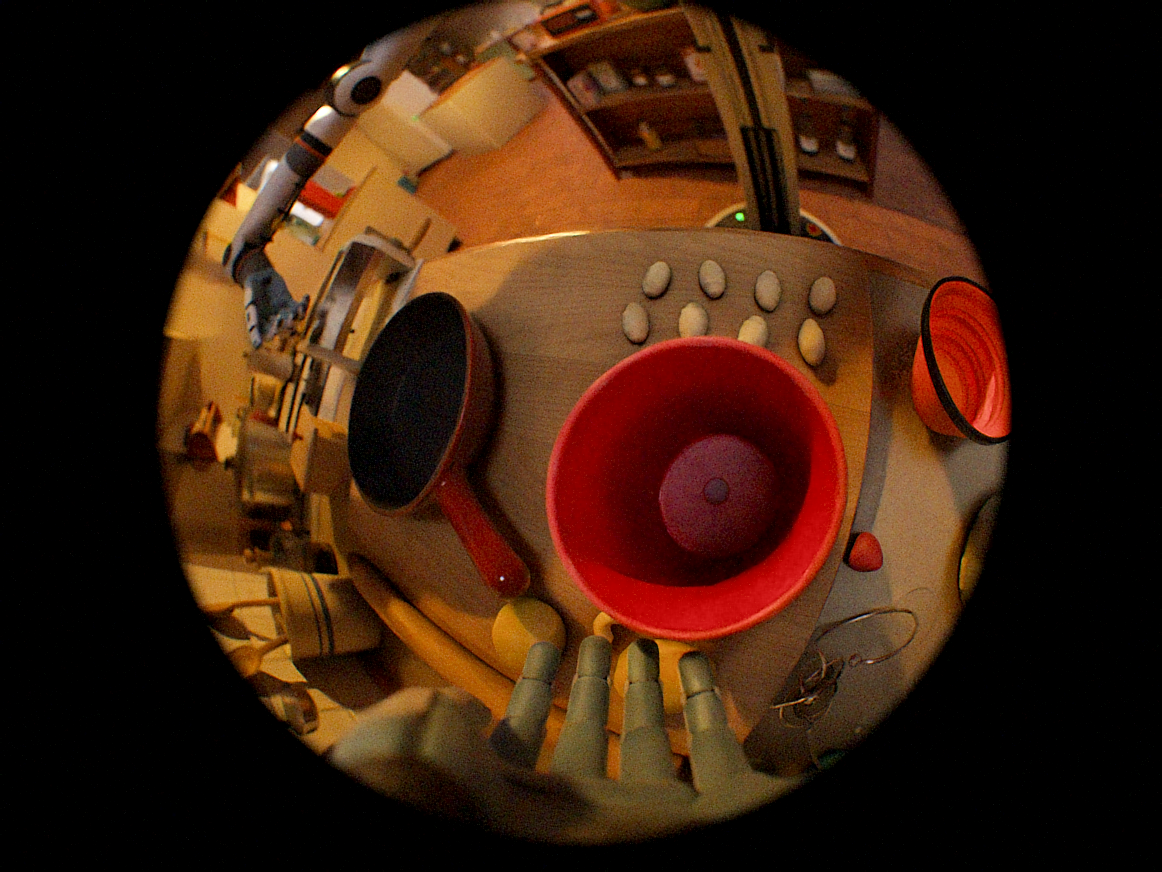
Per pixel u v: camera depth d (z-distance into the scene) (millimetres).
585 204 1599
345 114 236
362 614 321
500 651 205
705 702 79
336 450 393
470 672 224
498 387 289
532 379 274
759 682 144
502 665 229
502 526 257
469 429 236
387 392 349
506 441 272
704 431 193
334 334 358
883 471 156
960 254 605
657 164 1454
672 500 197
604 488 158
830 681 114
